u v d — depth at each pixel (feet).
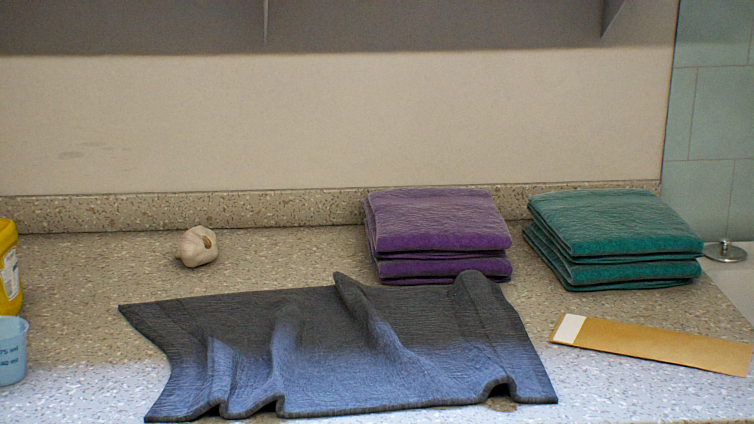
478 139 6.642
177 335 5.446
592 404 4.979
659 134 6.730
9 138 6.403
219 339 5.343
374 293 5.848
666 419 4.885
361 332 5.470
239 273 6.104
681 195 6.841
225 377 4.945
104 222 6.551
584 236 5.899
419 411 4.911
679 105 6.658
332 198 6.624
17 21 6.203
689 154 6.761
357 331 5.489
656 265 5.935
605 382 5.143
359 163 6.626
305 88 6.455
